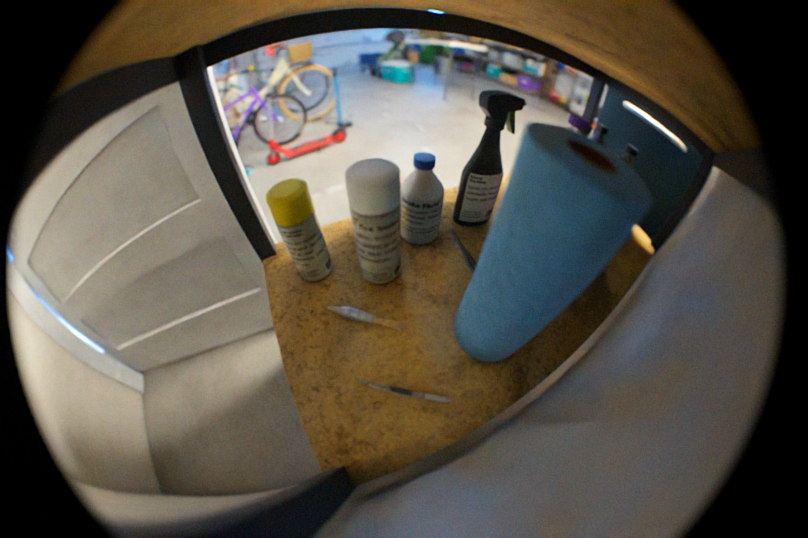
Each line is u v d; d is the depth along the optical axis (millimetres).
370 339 340
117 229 313
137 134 224
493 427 313
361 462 240
